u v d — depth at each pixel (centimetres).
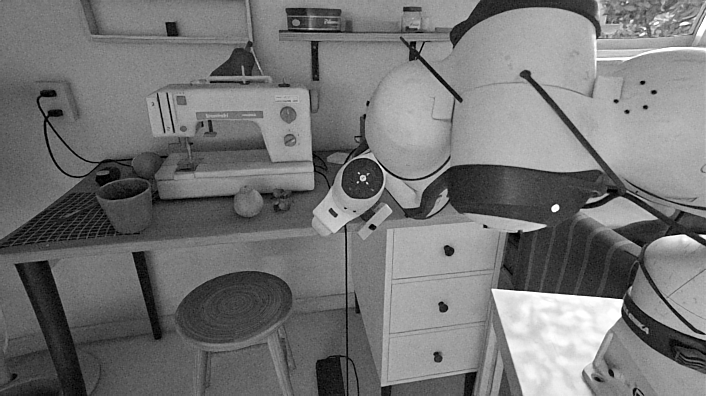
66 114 125.5
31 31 119.5
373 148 45.8
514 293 79.4
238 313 110.7
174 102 100.1
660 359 52.4
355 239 154.8
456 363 125.8
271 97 104.1
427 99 36.3
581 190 29.9
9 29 118.8
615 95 30.0
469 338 122.7
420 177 50.6
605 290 97.9
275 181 109.0
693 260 48.4
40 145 130.9
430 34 121.7
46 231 91.1
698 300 49.1
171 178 103.3
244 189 95.8
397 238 103.4
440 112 36.0
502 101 30.2
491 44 32.0
